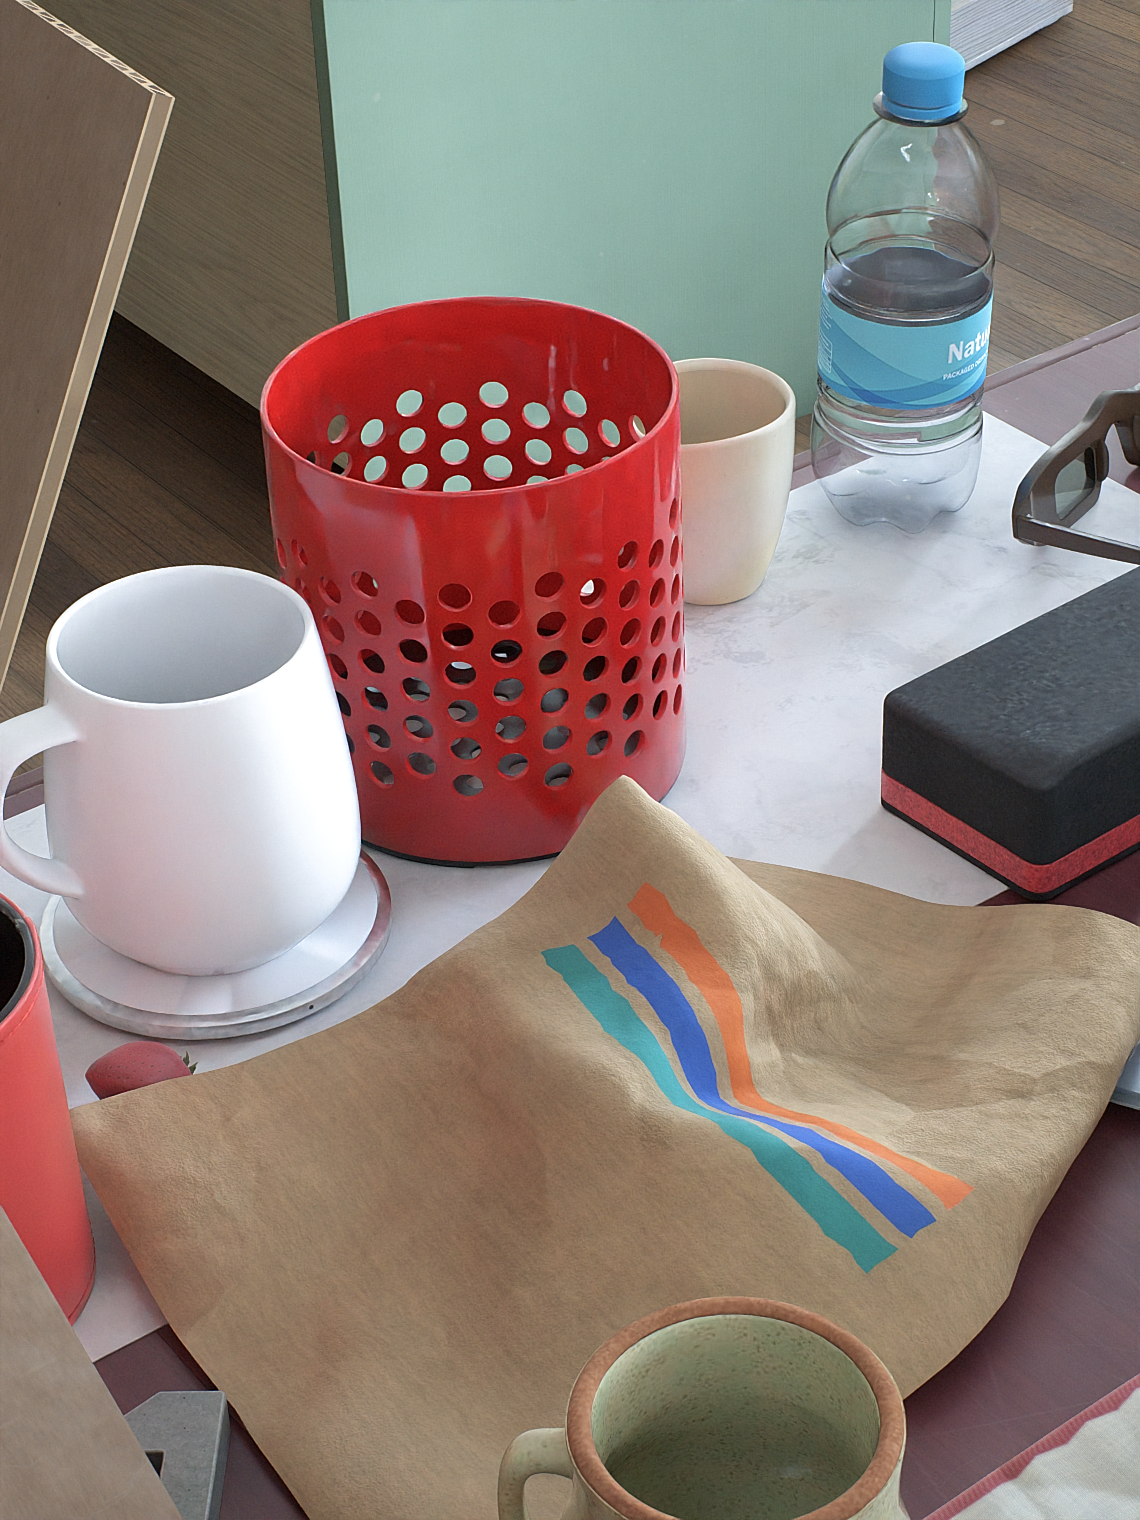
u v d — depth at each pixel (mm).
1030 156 3177
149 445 2751
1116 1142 822
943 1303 749
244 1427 752
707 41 2493
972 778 906
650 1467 689
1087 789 895
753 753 974
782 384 1028
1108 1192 807
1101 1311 772
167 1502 465
